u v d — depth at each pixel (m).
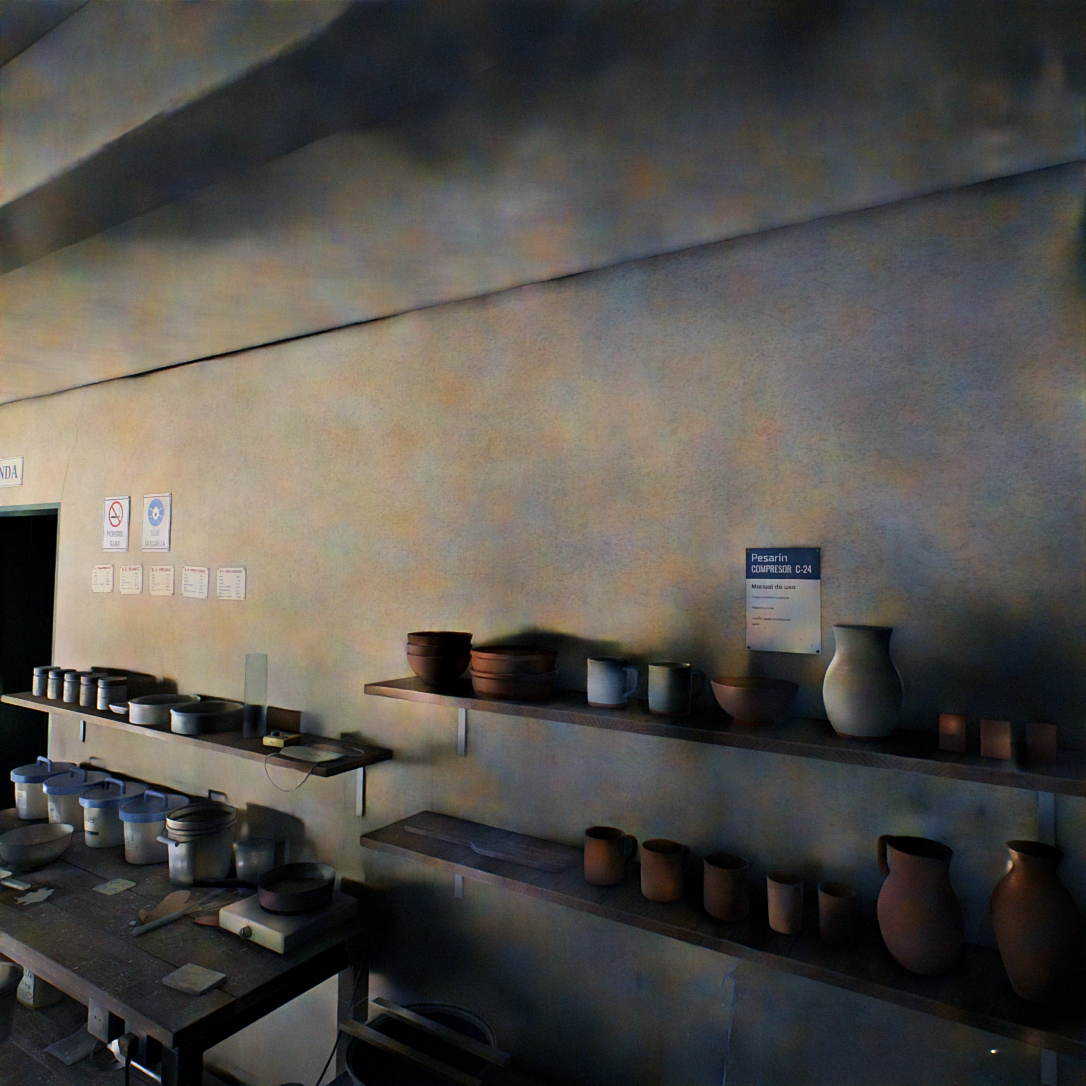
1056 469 1.276
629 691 1.539
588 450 1.768
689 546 1.623
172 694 2.523
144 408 2.792
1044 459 1.286
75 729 2.958
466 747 1.923
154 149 0.914
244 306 2.073
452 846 1.724
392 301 2.015
